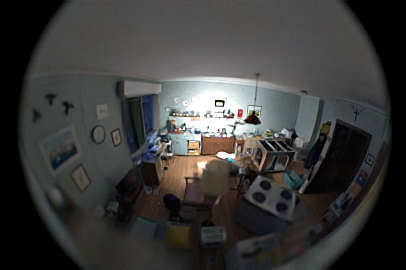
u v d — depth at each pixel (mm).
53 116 351
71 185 488
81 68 602
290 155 2518
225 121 3758
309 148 3045
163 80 3250
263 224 980
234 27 444
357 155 912
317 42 273
